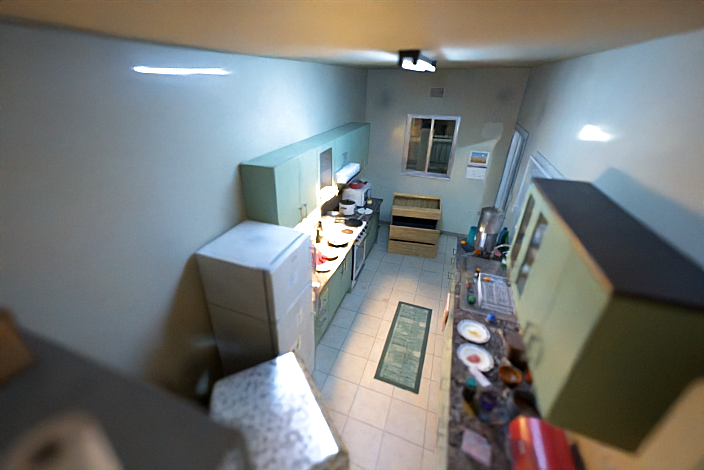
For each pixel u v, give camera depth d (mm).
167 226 1879
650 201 1359
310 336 2777
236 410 1760
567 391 1141
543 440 1572
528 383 2012
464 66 4029
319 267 3251
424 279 4529
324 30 1094
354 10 778
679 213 1196
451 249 5328
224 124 2189
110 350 1672
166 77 1700
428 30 1092
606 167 1767
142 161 1652
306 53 2069
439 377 3037
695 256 1095
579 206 1536
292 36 1249
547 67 3467
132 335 1781
